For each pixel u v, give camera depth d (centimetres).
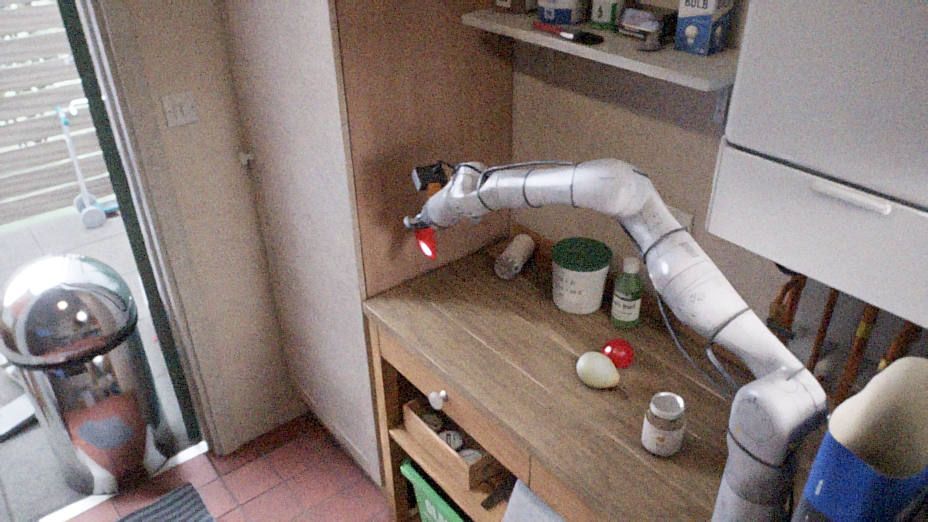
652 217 114.0
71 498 230.4
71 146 373.4
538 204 124.0
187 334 218.1
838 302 130.0
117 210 406.2
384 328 167.9
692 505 120.3
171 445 246.6
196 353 221.3
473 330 163.0
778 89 93.8
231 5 179.4
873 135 86.3
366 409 200.1
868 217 90.2
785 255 101.4
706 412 139.2
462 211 135.3
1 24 347.4
